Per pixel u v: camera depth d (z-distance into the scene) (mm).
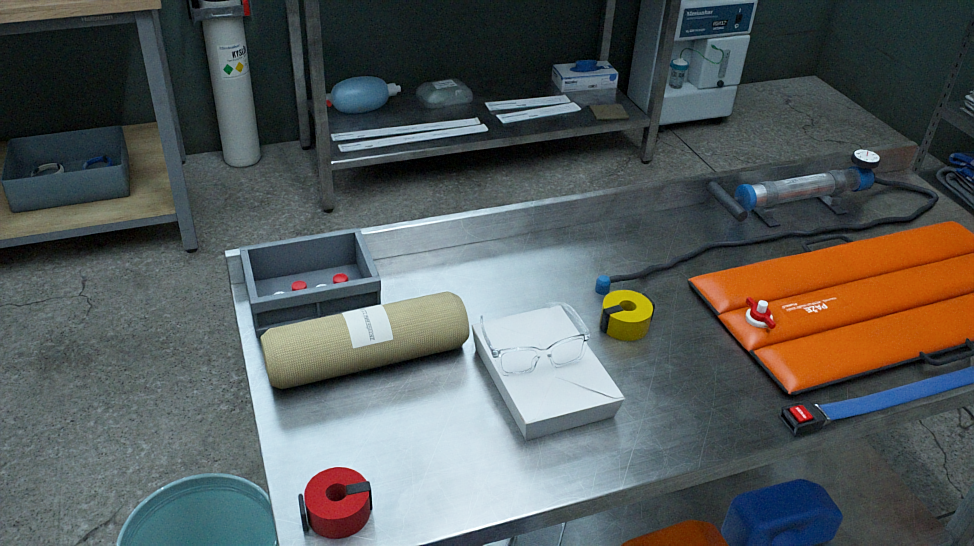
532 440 1173
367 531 1045
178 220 2707
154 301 2597
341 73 3316
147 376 2342
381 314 1236
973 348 1339
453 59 3443
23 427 2176
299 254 1403
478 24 3388
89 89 3022
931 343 1338
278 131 3372
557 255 1520
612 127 3223
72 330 2477
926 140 3080
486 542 1077
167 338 2468
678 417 1218
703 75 3452
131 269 2717
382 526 1052
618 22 3600
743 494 1691
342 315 1234
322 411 1200
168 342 2454
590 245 1548
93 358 2389
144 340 2457
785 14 3870
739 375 1292
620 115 3242
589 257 1519
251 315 1357
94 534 1933
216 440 2172
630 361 1308
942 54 3409
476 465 1135
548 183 3237
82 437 2159
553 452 1158
